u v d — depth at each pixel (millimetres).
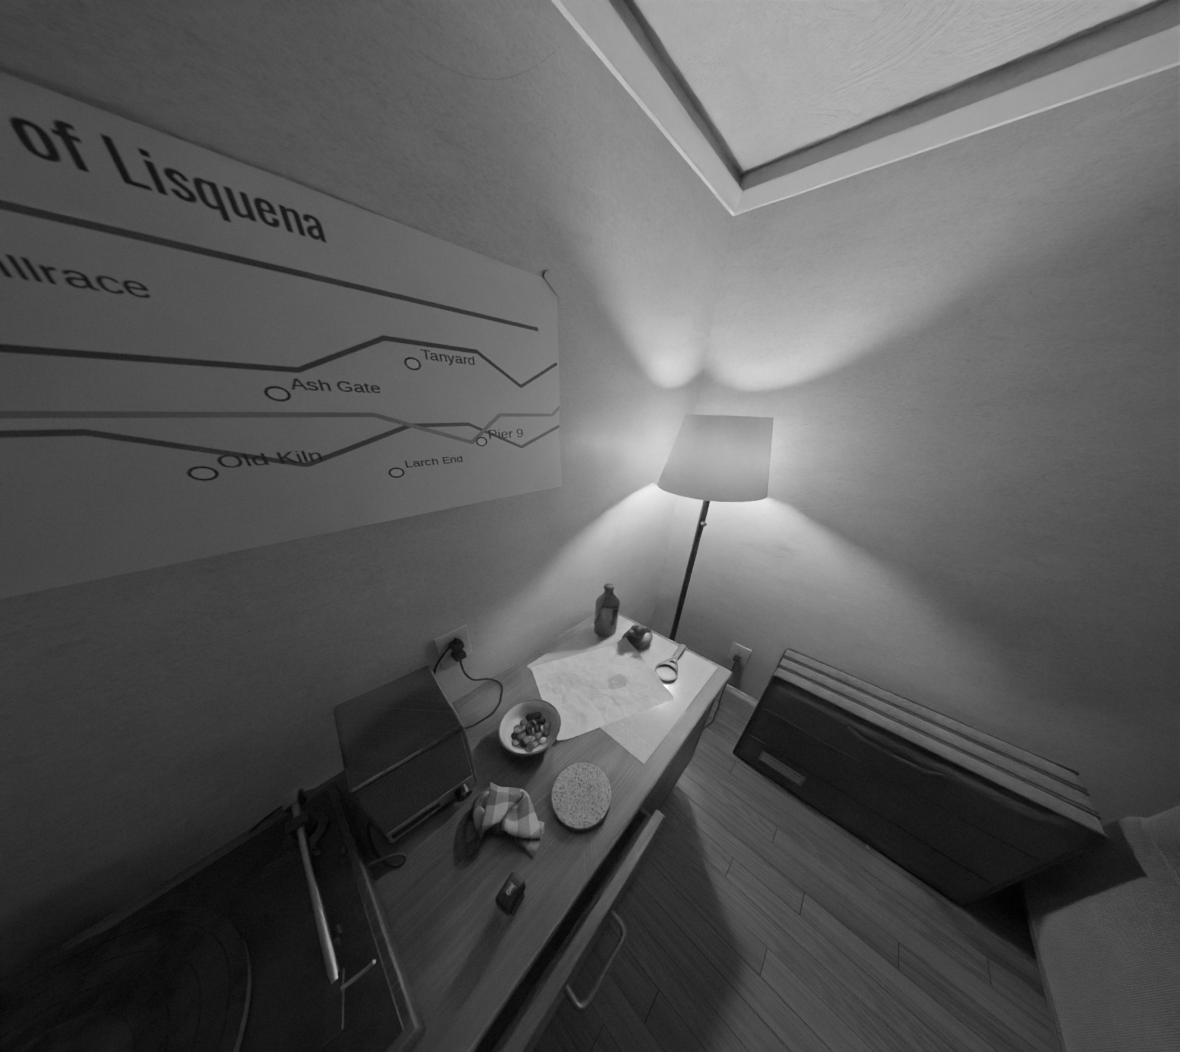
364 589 508
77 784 360
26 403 258
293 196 314
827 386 818
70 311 257
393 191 365
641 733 651
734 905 833
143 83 246
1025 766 738
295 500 402
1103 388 569
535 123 439
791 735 1005
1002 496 688
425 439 487
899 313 696
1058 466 628
